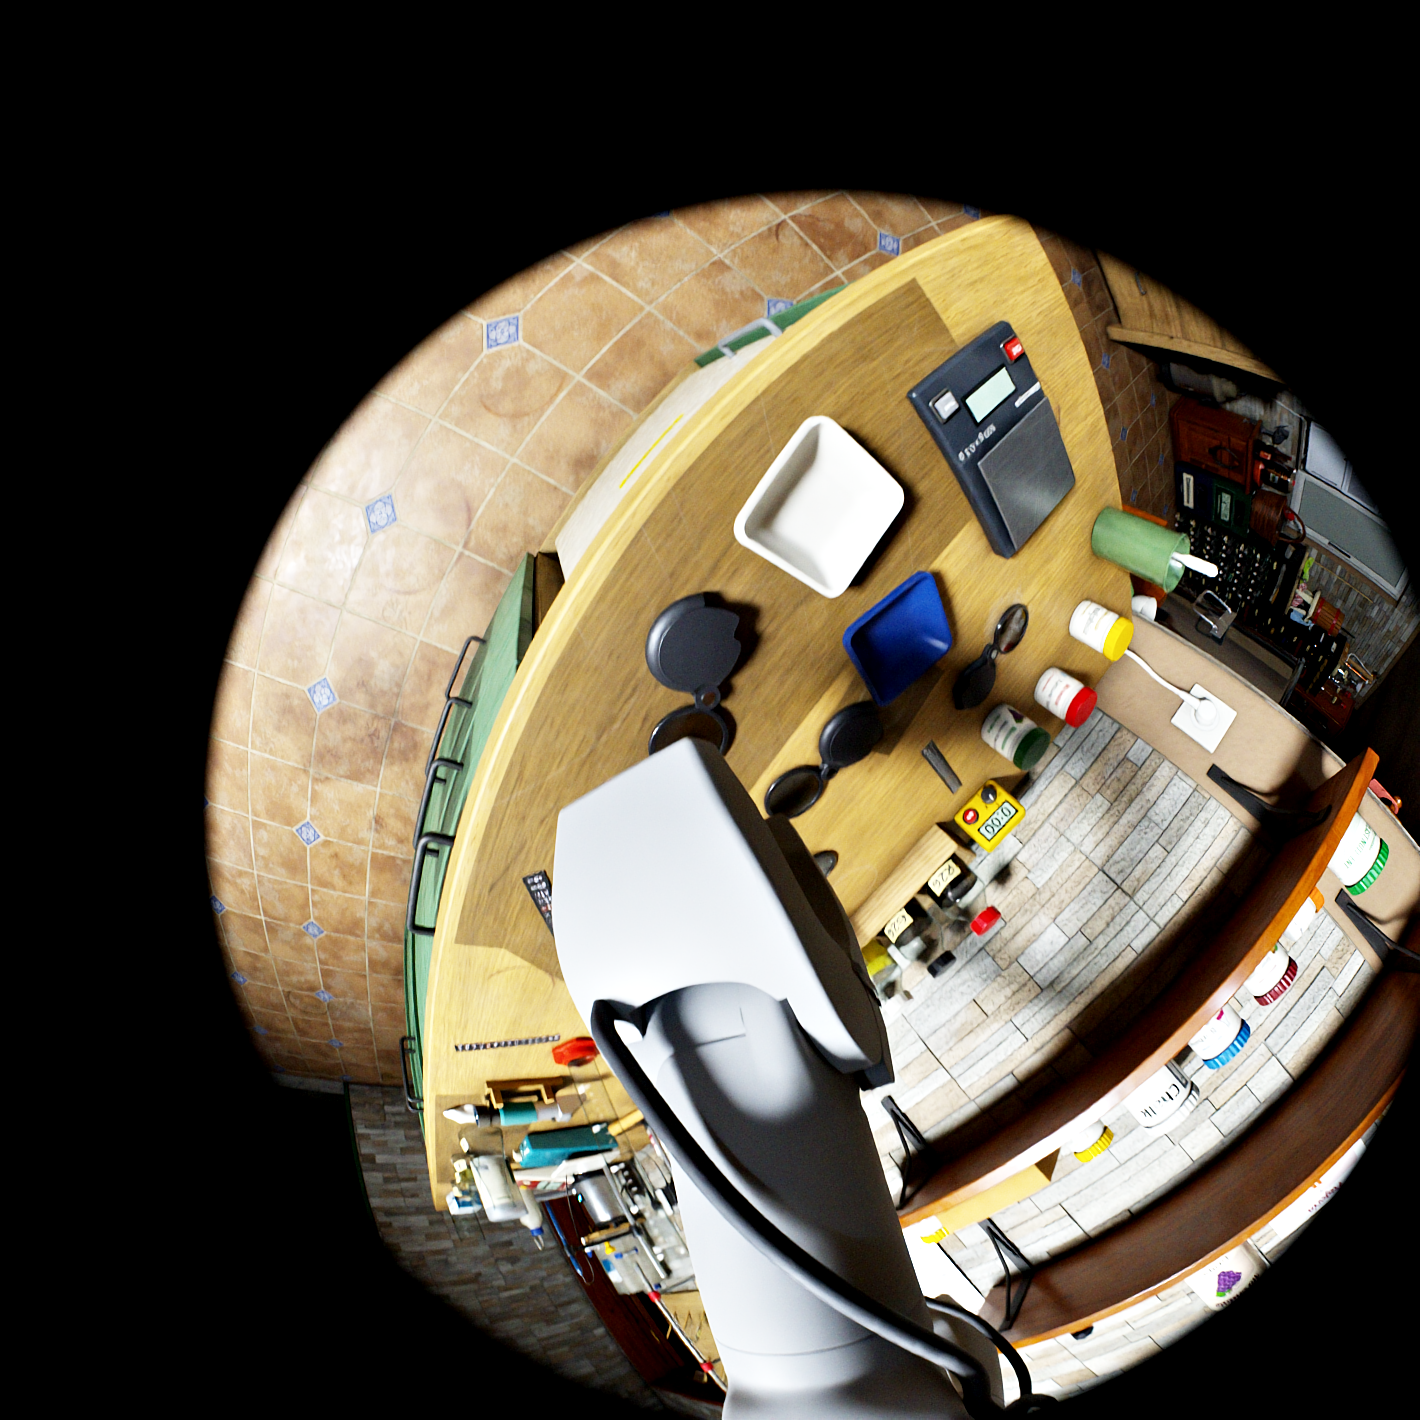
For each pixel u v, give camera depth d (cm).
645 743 26.5
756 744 32.0
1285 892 29.6
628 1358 88.2
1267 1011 37.8
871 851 52.8
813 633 28.3
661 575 20.2
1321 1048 30.0
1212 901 47.0
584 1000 11.8
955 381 17.9
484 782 21.1
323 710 55.9
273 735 46.3
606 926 11.7
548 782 23.8
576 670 20.8
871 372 16.9
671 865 11.6
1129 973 52.1
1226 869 46.7
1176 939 49.2
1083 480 30.6
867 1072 13.3
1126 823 57.2
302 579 36.4
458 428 43.1
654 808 12.3
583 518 51.0
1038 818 65.1
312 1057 87.3
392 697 68.8
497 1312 72.2
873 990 17.0
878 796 45.9
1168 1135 40.9
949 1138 60.2
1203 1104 39.4
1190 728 52.0
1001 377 18.4
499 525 63.9
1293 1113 27.1
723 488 18.6
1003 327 15.5
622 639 21.3
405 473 41.6
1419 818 60.9
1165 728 55.2
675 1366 92.9
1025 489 25.4
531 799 23.7
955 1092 62.2
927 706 40.6
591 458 66.0
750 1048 10.7
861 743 36.4
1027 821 66.1
